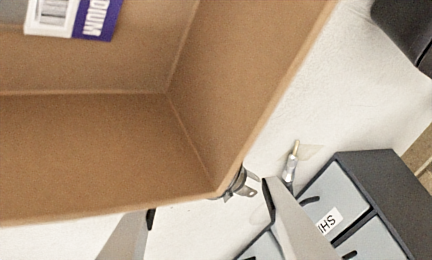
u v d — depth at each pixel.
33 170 0.103
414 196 0.361
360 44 0.219
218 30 0.124
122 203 0.109
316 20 0.083
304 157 0.317
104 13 0.115
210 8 0.128
